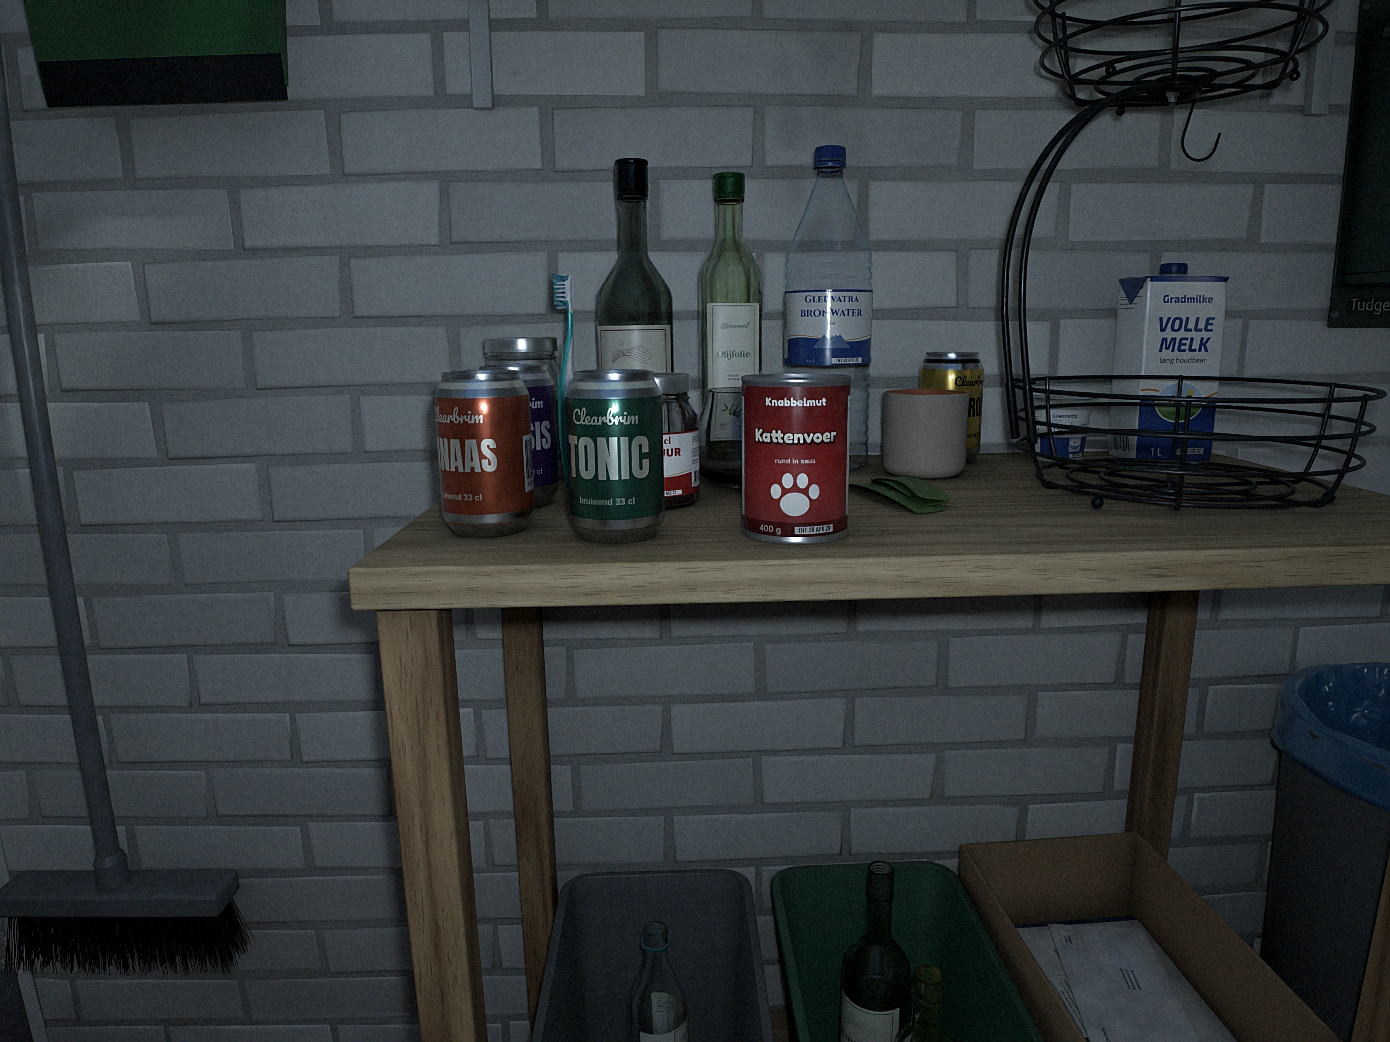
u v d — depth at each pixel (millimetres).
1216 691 1072
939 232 947
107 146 895
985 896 948
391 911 1092
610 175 925
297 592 1004
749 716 1054
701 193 931
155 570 991
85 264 920
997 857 1030
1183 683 1014
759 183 931
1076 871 1043
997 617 1041
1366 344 990
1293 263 969
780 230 941
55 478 896
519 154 914
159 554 988
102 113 891
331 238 923
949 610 1037
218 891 978
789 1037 1029
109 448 961
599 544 592
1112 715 1074
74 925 987
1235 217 956
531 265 938
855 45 904
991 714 1066
